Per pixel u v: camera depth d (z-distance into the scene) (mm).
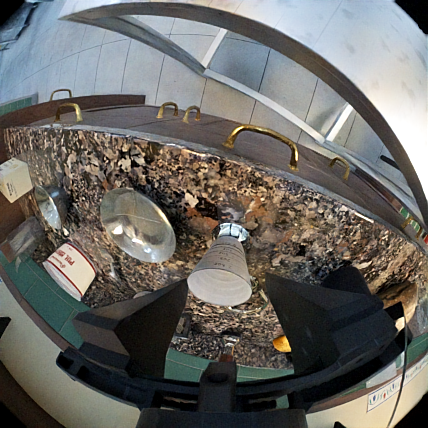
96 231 256
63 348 241
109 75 835
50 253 431
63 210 212
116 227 207
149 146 155
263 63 671
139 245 218
